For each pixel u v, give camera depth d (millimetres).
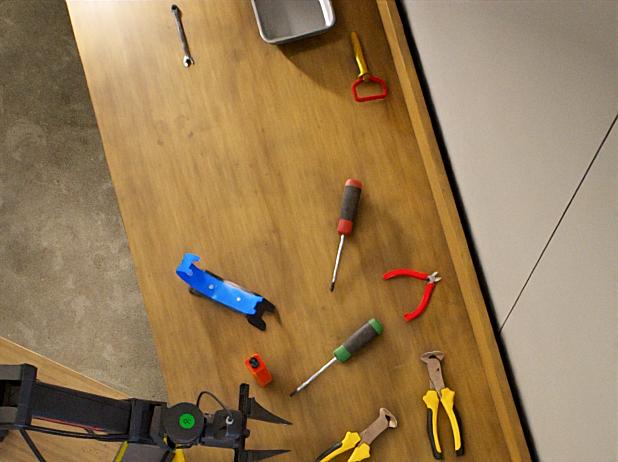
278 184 1759
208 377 1718
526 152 1176
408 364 1725
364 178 1762
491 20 1169
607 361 1081
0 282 2652
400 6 1741
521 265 1364
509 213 1350
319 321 1732
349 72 1784
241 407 1589
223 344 1725
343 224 1725
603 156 913
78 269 2659
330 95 1779
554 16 942
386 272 1743
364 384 1720
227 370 1720
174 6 1789
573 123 973
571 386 1271
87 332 2640
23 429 1321
